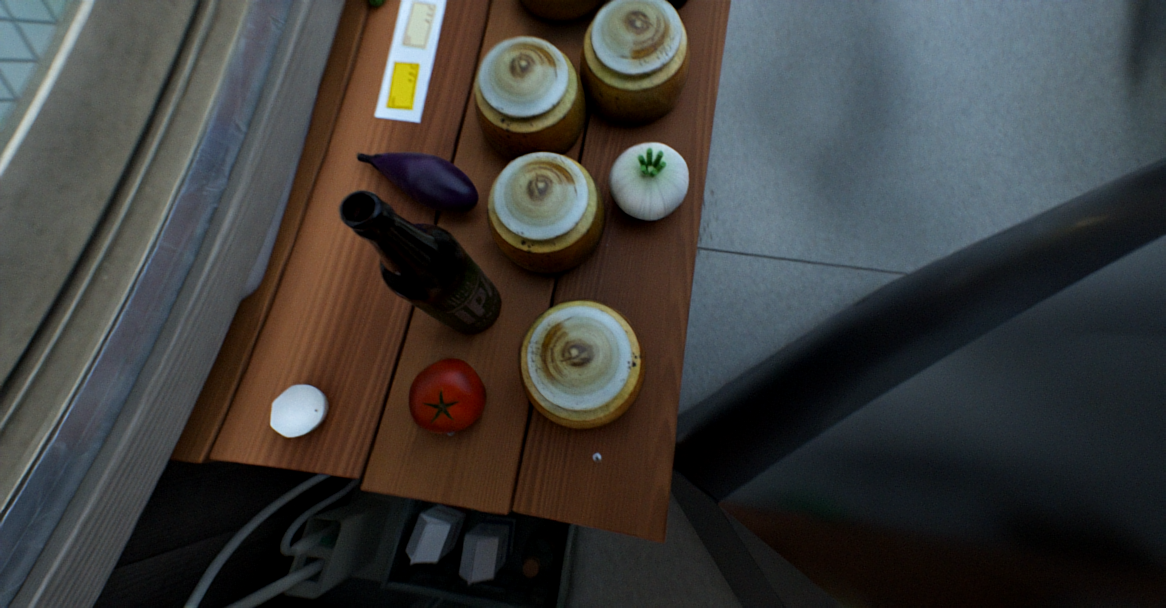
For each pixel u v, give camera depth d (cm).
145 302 35.8
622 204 44.7
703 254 130.6
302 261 49.2
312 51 46.2
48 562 33.6
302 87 45.4
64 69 33.4
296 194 51.3
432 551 95.8
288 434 42.4
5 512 31.5
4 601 32.7
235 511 89.1
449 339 46.1
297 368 46.2
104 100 35.4
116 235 36.0
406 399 44.8
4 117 32.1
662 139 50.6
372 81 54.6
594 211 42.9
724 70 145.8
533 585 106.6
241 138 41.1
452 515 104.1
